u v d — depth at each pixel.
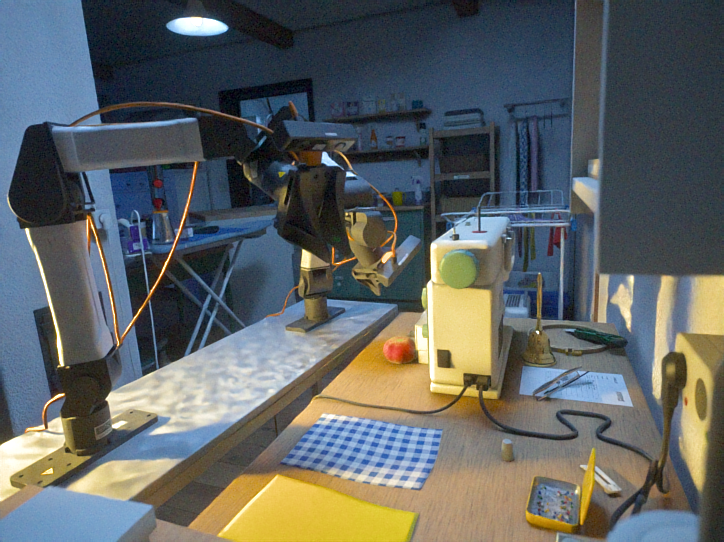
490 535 0.517
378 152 4.265
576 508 0.544
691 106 0.250
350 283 4.098
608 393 0.815
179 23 2.747
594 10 0.572
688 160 0.255
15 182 0.584
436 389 0.837
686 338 0.487
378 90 4.168
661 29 0.248
